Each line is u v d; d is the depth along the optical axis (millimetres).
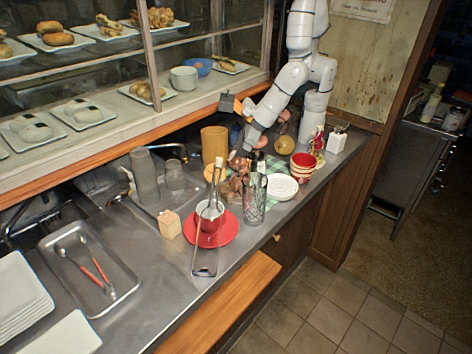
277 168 1068
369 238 2079
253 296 1024
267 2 1081
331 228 1709
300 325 1592
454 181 2613
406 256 1963
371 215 2259
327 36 1221
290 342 1523
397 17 1032
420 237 2095
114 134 816
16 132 786
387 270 1874
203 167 1067
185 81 942
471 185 2573
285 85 816
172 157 1399
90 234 808
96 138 785
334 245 1756
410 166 1740
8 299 601
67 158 744
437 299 1725
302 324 1598
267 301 1683
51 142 777
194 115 992
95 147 789
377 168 1356
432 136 1588
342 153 1158
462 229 2164
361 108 1266
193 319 957
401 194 1859
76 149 752
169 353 876
